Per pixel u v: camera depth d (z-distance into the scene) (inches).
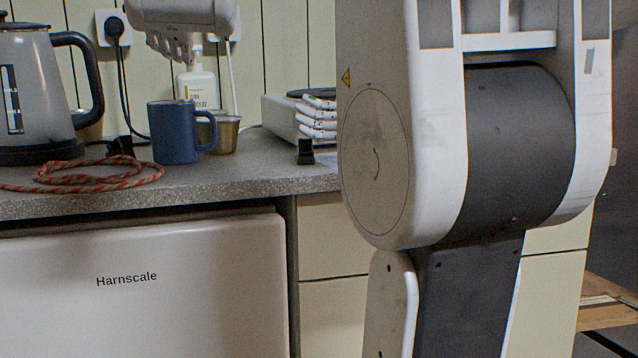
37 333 43.03
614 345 72.07
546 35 24.06
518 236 27.24
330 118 43.02
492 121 23.20
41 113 48.41
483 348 29.54
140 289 43.51
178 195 41.28
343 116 26.44
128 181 41.48
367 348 31.26
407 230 24.00
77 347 43.99
